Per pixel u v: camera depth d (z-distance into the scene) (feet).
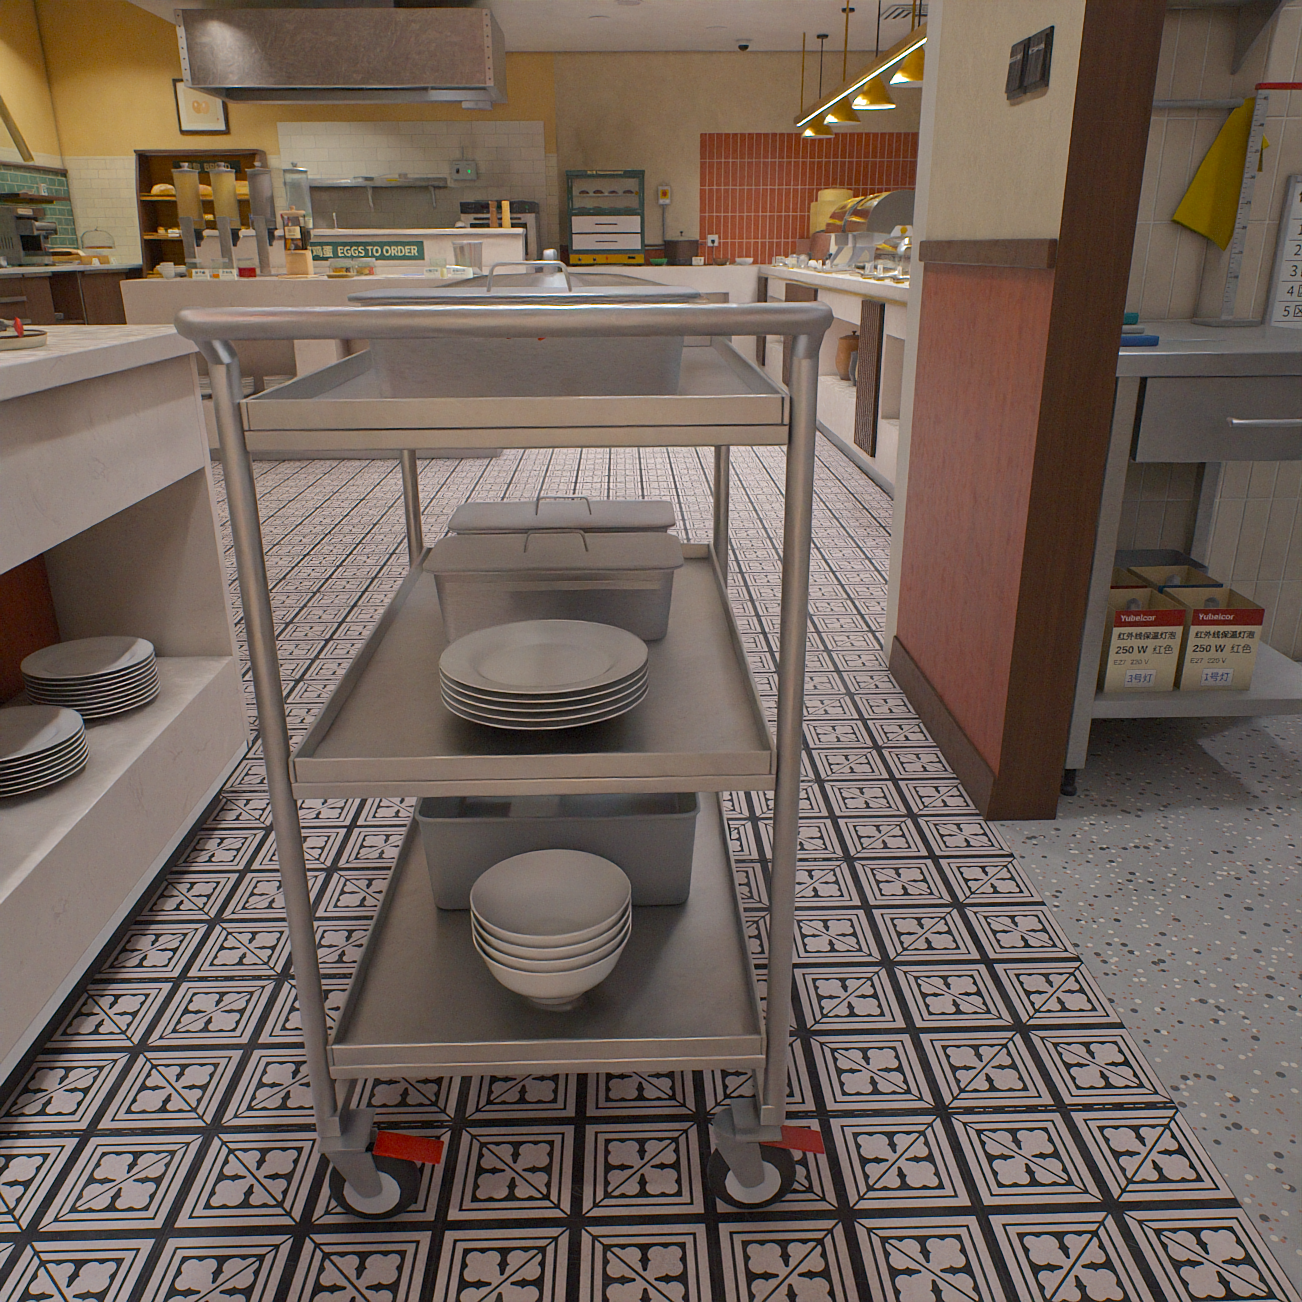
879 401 15.940
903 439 8.828
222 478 17.112
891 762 7.595
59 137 29.784
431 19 21.938
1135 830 6.694
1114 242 5.657
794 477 3.120
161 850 5.750
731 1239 3.961
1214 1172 4.231
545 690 3.590
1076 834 6.654
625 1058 3.807
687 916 4.608
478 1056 3.781
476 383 3.386
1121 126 5.468
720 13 24.722
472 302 3.281
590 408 3.032
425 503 15.350
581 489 16.163
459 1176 4.238
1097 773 7.416
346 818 6.901
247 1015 5.135
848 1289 3.769
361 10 21.850
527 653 4.031
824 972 5.410
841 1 23.580
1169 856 6.409
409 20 21.934
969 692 7.232
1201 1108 4.544
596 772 3.418
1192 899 5.988
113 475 5.267
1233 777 7.347
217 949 5.620
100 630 6.757
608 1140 4.404
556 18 25.141
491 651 4.031
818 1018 5.089
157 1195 4.161
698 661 4.378
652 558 4.566
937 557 7.922
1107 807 6.969
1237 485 8.810
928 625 8.185
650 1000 4.097
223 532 13.861
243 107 29.657
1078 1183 4.187
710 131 30.180
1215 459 6.358
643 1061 3.807
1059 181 5.622
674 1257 3.892
